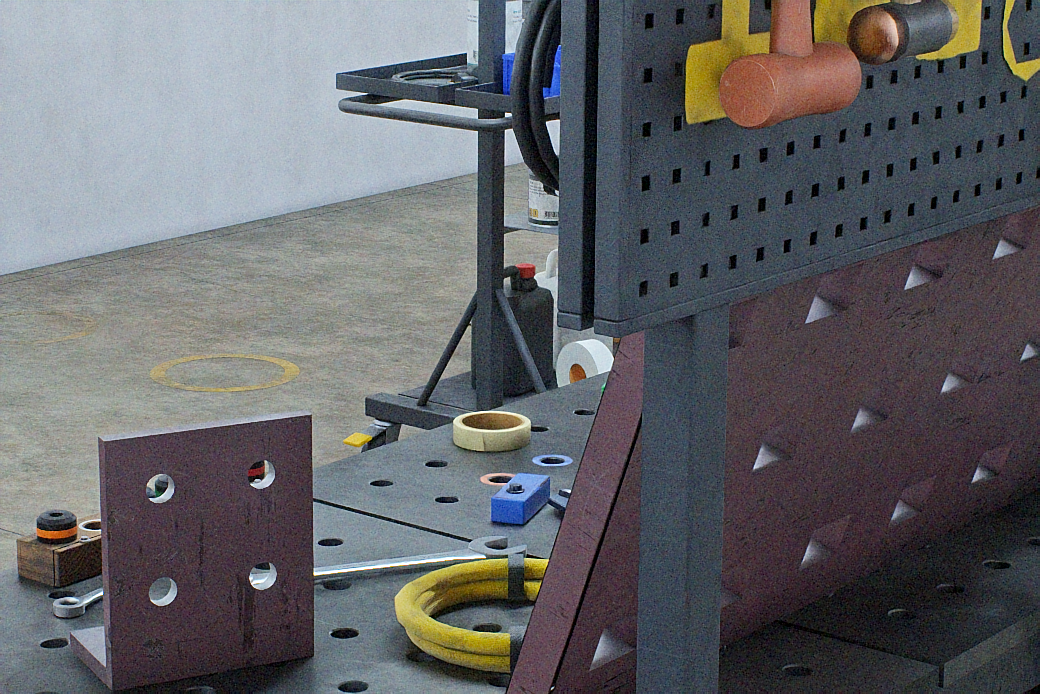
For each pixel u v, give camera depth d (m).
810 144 1.970
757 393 2.277
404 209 9.039
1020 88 2.231
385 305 7.616
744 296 1.928
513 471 3.065
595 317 1.837
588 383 3.460
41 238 8.074
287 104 8.868
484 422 3.223
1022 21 2.214
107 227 8.290
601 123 1.779
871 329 2.403
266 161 8.830
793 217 1.967
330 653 2.478
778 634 2.539
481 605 2.613
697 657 1.965
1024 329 2.714
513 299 5.823
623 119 1.769
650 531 1.951
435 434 3.215
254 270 8.063
